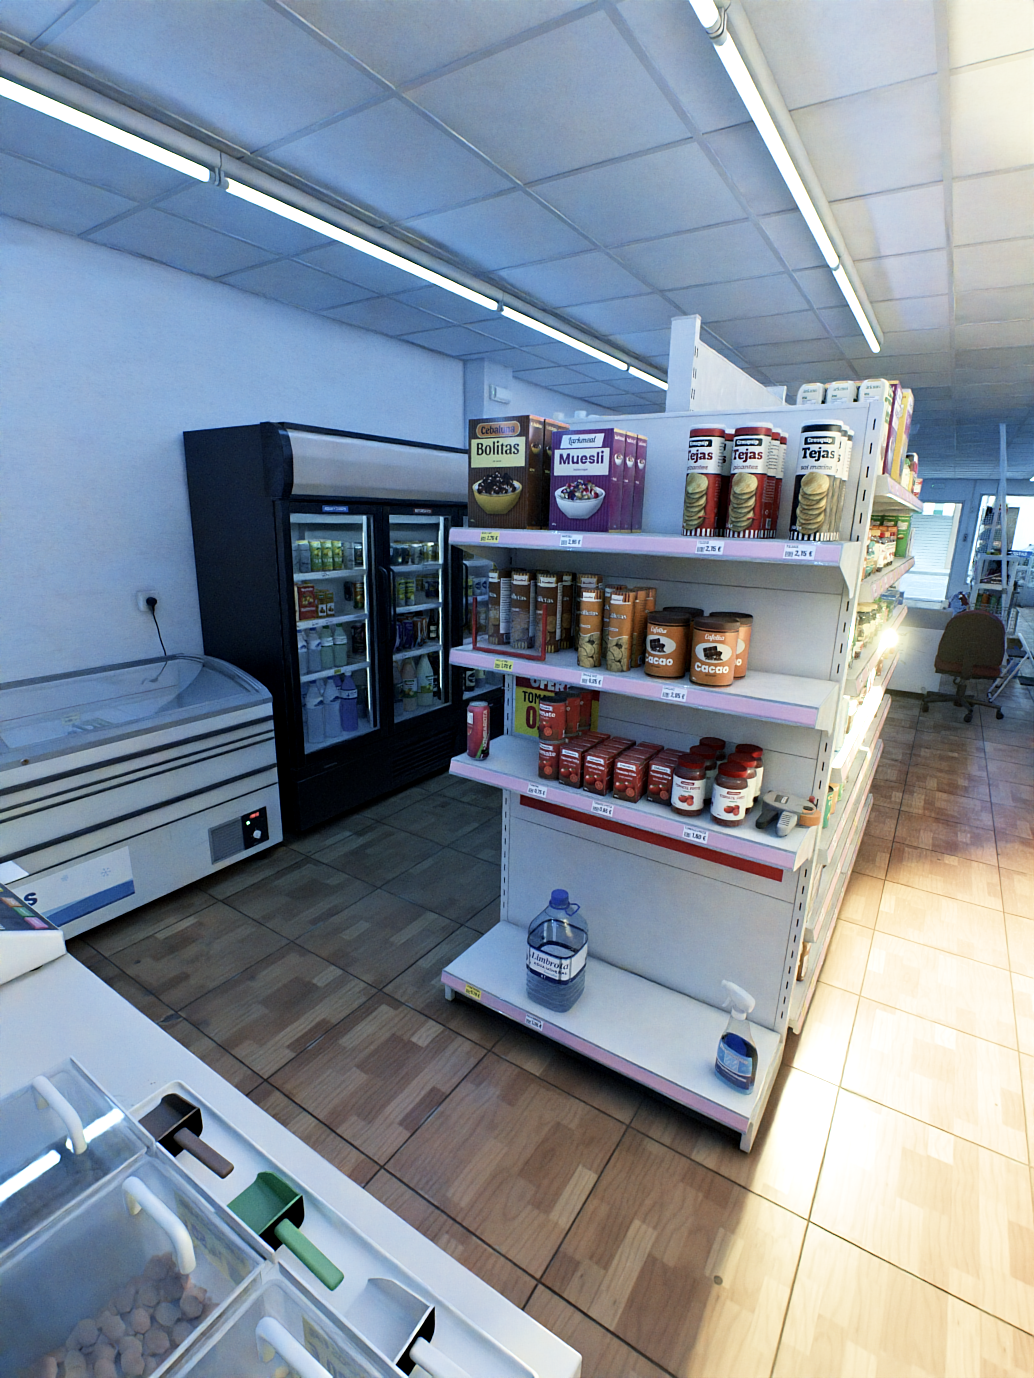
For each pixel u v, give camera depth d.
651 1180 1.557
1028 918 2.640
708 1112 1.618
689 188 2.105
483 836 3.246
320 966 2.282
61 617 2.746
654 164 1.965
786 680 1.570
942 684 6.599
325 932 2.469
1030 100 1.571
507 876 2.287
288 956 2.328
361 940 2.429
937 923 2.602
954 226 2.285
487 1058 1.909
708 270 2.809
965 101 1.593
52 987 0.937
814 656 1.588
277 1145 0.712
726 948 1.881
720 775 1.549
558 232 2.473
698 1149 1.638
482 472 1.693
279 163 2.003
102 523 2.820
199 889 2.727
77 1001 0.912
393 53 1.499
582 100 1.663
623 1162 1.601
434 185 2.131
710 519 1.413
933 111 1.641
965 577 14.233
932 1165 1.596
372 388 3.952
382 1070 1.857
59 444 2.631
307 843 3.131
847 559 1.331
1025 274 2.685
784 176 1.843
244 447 2.774
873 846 3.226
